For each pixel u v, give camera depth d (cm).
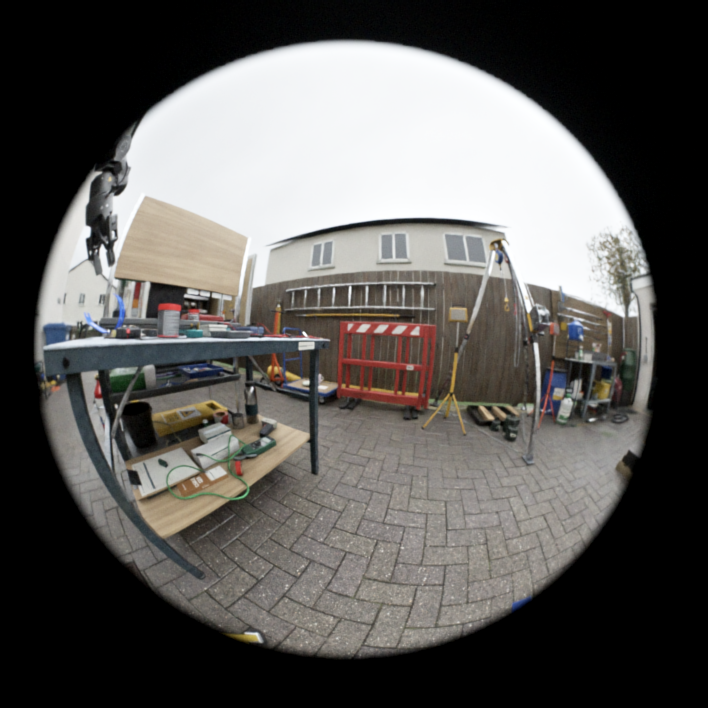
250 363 103.0
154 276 48.1
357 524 53.6
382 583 22.1
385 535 46.4
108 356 10.7
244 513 49.3
